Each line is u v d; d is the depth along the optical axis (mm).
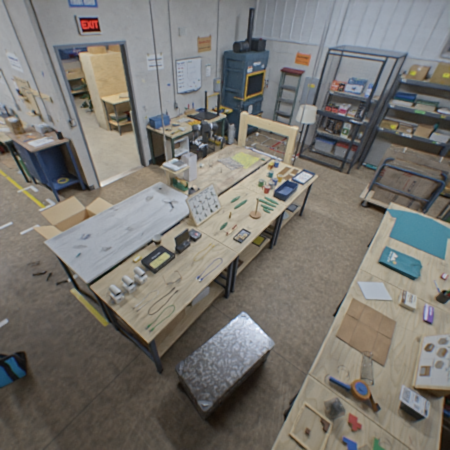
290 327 2783
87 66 5678
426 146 5006
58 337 2599
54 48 3211
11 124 3816
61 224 3244
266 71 5921
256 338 2322
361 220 4233
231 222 2884
